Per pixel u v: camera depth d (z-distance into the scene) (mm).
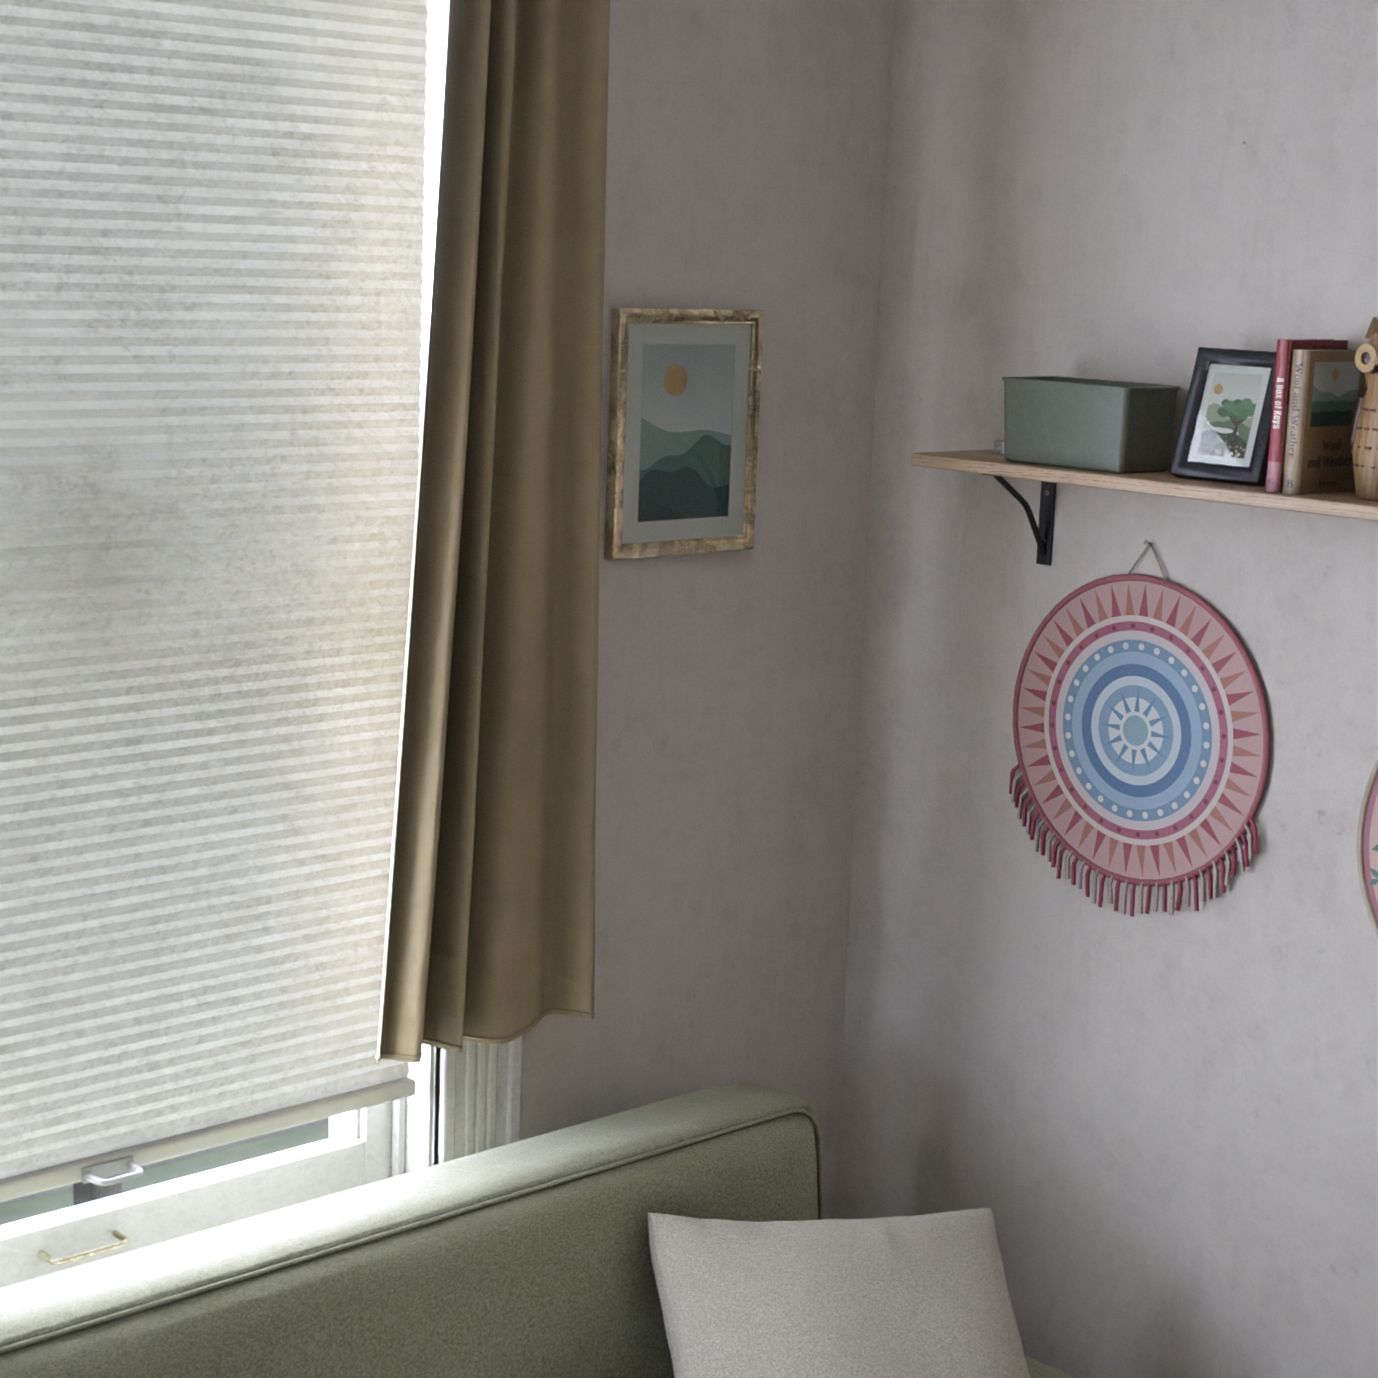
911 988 3301
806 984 3333
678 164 2944
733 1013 3242
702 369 3009
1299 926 2846
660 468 2987
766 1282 2740
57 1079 2557
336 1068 2811
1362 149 2692
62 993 2544
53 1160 2567
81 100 2406
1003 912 3170
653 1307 2827
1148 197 2902
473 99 2619
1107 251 2953
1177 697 2933
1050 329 3026
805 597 3214
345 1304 2525
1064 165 2987
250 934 2699
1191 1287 3008
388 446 2725
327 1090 2804
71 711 2504
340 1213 2605
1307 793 2821
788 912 3286
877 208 3195
